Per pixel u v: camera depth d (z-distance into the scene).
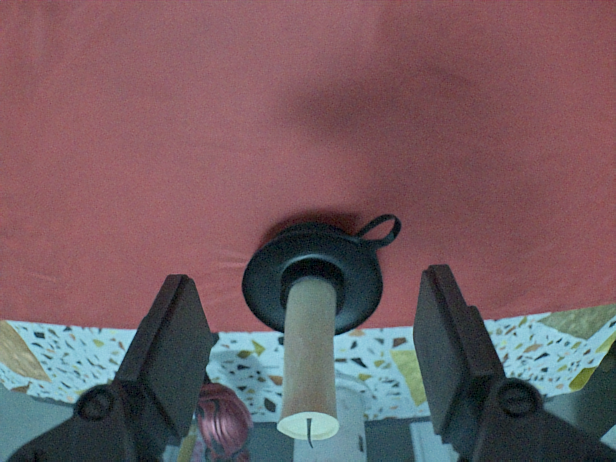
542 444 0.057
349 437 0.413
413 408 0.526
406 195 0.332
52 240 0.376
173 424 0.083
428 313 0.094
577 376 0.494
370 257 0.323
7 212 0.357
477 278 0.382
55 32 0.255
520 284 0.386
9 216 0.360
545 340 0.441
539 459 0.050
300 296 0.309
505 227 0.346
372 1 0.245
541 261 0.367
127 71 0.277
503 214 0.338
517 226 0.345
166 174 0.329
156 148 0.315
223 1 0.248
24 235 0.374
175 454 1.250
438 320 0.085
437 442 0.878
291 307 0.306
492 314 0.412
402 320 0.418
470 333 0.075
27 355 0.511
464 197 0.330
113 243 0.374
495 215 0.339
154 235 0.366
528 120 0.286
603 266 0.369
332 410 0.224
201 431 0.371
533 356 0.459
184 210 0.349
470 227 0.348
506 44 0.253
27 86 0.280
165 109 0.296
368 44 0.263
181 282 0.101
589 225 0.340
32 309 0.444
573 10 0.230
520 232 0.348
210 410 0.372
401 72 0.274
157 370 0.077
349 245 0.322
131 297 0.416
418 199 0.334
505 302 0.401
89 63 0.272
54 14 0.247
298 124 0.301
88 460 0.056
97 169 0.327
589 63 0.252
